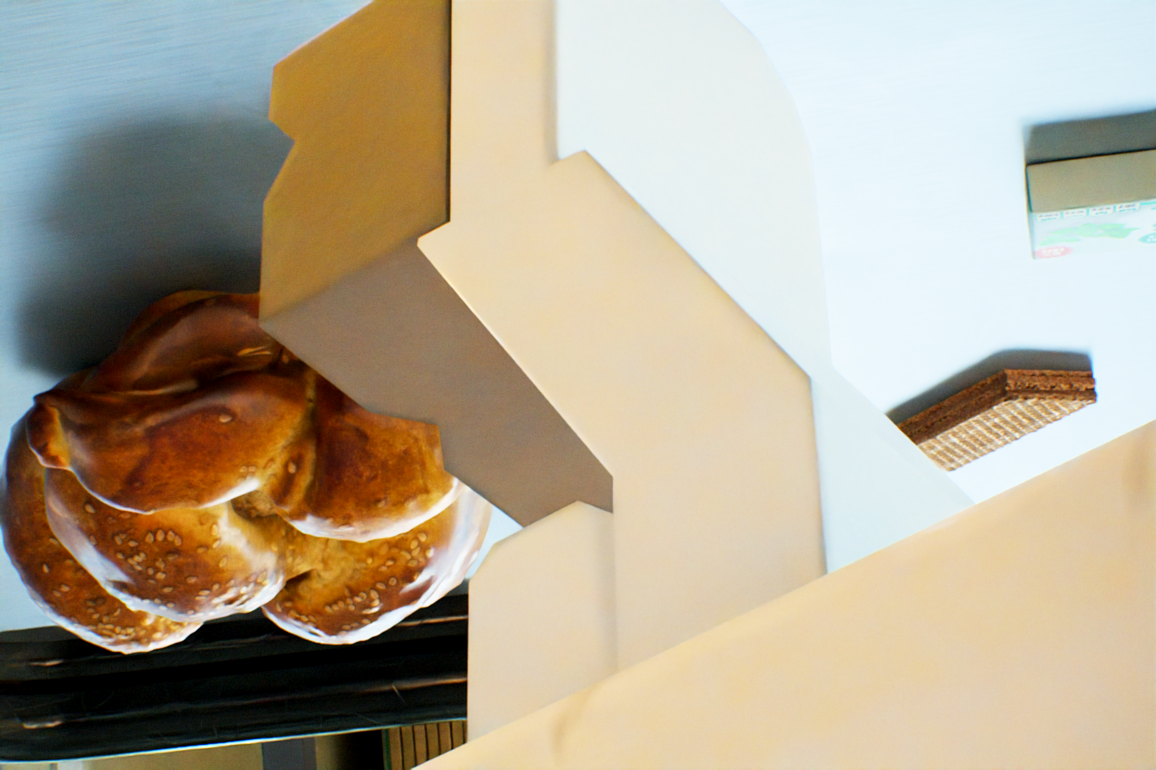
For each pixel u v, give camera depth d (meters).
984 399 1.038
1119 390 1.069
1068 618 0.084
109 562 0.894
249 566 0.904
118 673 1.389
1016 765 0.083
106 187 0.787
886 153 0.812
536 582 0.110
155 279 0.862
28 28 0.684
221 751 4.956
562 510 0.111
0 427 0.994
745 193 0.136
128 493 0.860
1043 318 0.974
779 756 0.088
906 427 1.081
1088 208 0.826
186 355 0.858
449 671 1.359
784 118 0.142
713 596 0.105
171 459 0.855
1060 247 0.857
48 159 0.764
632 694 0.094
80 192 0.789
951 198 0.852
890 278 0.920
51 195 0.789
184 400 0.851
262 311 0.131
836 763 0.087
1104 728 0.082
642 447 0.110
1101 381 1.055
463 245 0.124
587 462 0.137
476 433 0.136
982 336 0.988
